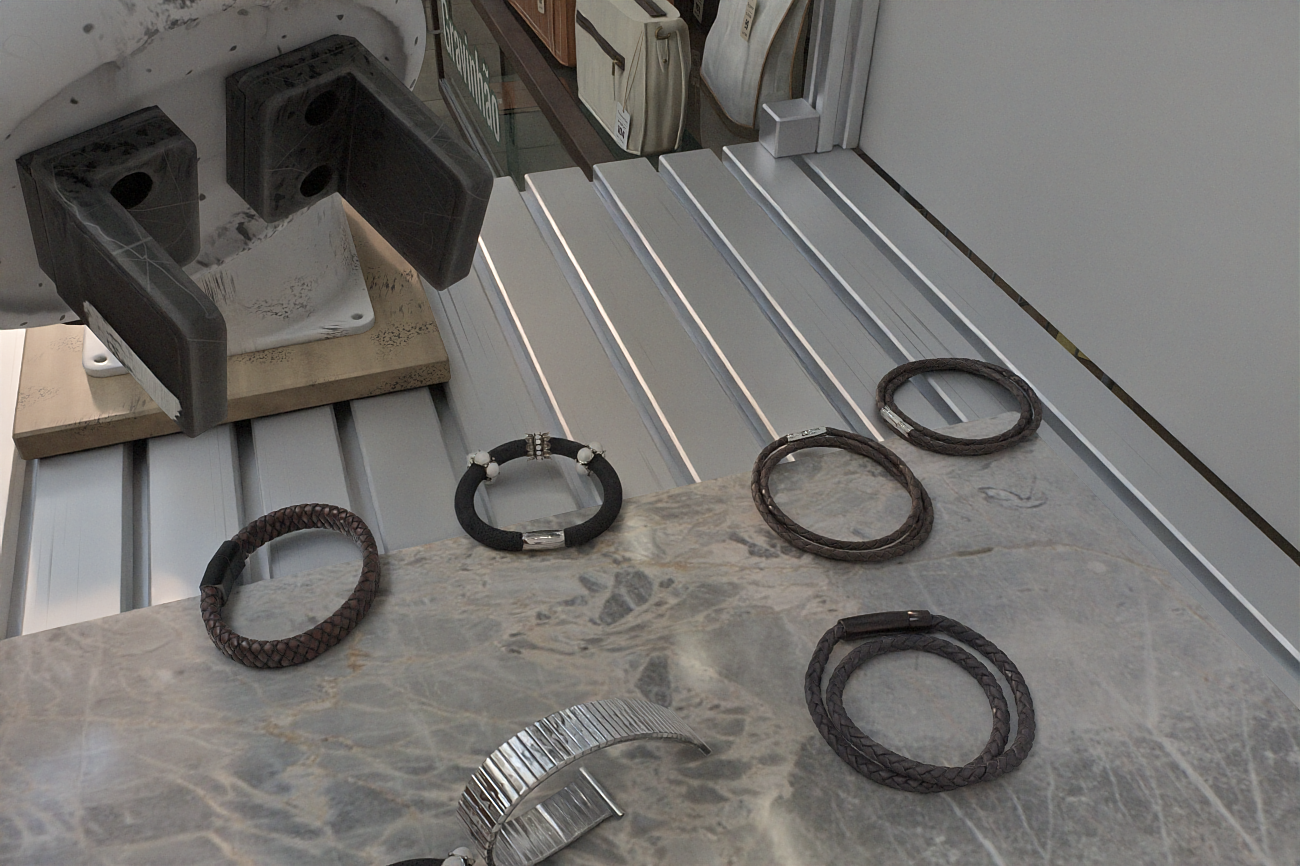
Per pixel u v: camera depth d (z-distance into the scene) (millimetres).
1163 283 495
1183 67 460
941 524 458
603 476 463
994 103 584
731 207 664
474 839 318
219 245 142
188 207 122
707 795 360
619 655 403
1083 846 349
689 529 453
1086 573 439
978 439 489
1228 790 366
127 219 106
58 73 102
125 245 105
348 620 402
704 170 700
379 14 131
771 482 476
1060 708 389
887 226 651
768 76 1530
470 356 544
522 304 580
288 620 412
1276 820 358
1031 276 584
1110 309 531
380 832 347
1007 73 569
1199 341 482
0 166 107
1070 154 536
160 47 112
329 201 519
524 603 421
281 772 363
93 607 417
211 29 115
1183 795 364
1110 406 525
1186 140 466
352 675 393
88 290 114
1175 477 487
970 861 345
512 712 383
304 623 411
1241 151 441
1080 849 349
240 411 497
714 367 561
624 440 498
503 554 440
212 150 129
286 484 471
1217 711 390
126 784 358
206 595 404
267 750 369
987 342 564
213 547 442
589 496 481
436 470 480
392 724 378
